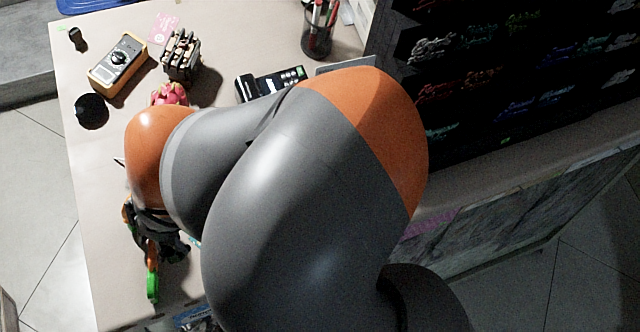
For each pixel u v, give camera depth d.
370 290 0.405
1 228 1.945
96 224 1.067
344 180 0.369
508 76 1.208
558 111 1.267
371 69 0.430
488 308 2.094
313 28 1.281
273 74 1.247
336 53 1.349
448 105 1.140
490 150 1.274
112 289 1.017
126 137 0.704
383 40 1.118
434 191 1.216
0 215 1.966
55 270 1.912
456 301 0.512
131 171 0.702
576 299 2.166
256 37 1.333
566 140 1.336
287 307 0.363
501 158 1.283
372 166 0.379
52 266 1.916
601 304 2.173
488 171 1.261
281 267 0.356
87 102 1.165
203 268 0.391
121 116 1.180
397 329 0.441
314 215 0.360
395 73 1.099
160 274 1.043
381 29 1.116
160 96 1.119
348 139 0.378
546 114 1.257
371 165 0.378
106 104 1.188
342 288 0.377
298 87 0.466
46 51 2.131
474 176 1.249
